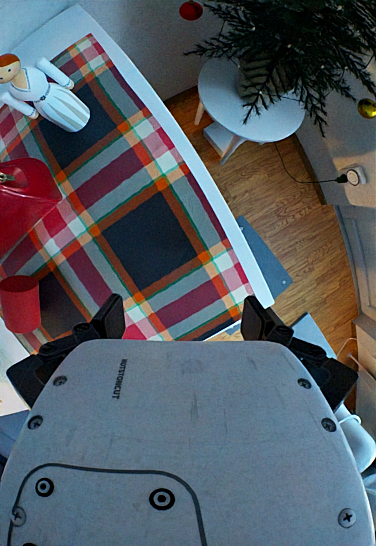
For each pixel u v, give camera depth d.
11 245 0.251
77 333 0.096
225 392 0.054
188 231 0.278
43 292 0.302
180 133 0.237
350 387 0.067
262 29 0.174
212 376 0.061
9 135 0.216
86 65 0.191
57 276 0.293
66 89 0.154
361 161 0.539
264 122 0.495
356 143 0.509
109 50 0.185
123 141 0.237
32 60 0.170
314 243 1.035
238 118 0.494
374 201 0.585
